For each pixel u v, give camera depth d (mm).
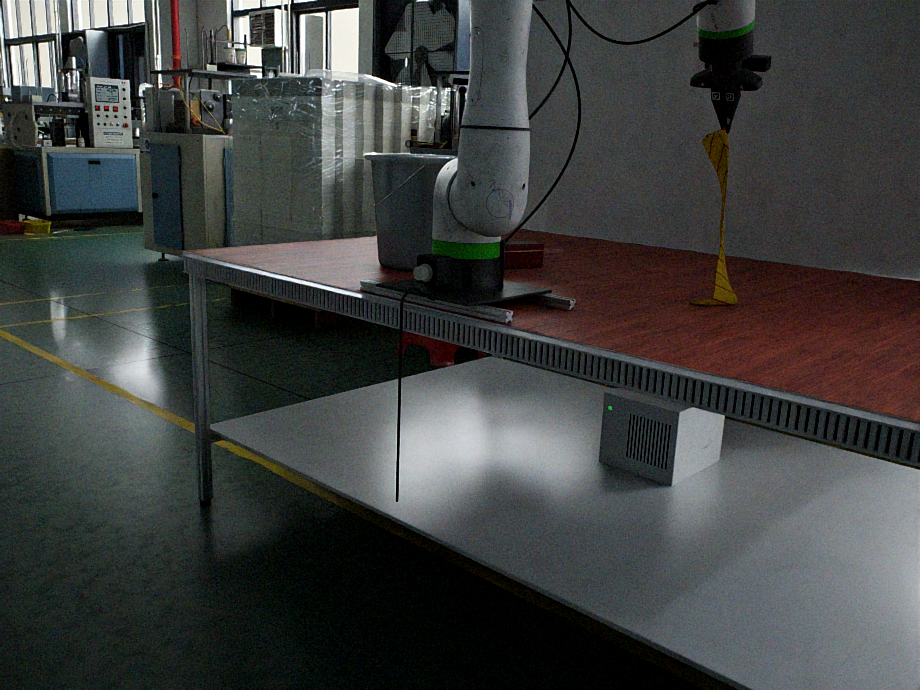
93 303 4915
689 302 1737
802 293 1921
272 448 2176
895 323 1621
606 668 1695
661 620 1461
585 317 1557
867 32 2187
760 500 1979
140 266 6264
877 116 2209
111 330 4292
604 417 2144
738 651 1381
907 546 1777
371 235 4674
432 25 8951
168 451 2729
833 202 2304
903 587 1608
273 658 1682
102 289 5339
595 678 1662
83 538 2136
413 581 1995
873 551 1749
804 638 1425
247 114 4636
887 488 2083
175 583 1943
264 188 4640
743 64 1649
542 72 2903
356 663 1677
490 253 1611
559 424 2453
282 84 4354
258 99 4574
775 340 1433
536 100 2943
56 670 1618
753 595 1556
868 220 2262
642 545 1732
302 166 4367
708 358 1291
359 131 4455
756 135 2435
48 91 8578
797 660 1363
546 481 2038
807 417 1094
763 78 2397
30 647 1686
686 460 2071
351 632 1781
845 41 2231
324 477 2007
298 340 4247
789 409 1109
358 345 4196
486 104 1371
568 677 1661
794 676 1321
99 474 2528
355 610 1864
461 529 1770
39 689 1562
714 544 1750
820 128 2303
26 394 3237
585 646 1766
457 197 1442
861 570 1667
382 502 1884
